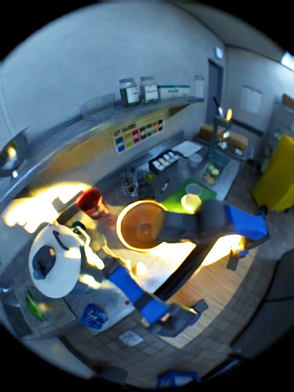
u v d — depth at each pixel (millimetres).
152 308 190
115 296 470
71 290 295
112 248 650
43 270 287
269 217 1458
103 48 311
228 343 393
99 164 809
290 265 579
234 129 2193
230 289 438
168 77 750
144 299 212
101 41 261
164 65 639
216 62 987
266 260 1046
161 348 572
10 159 208
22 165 286
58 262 338
